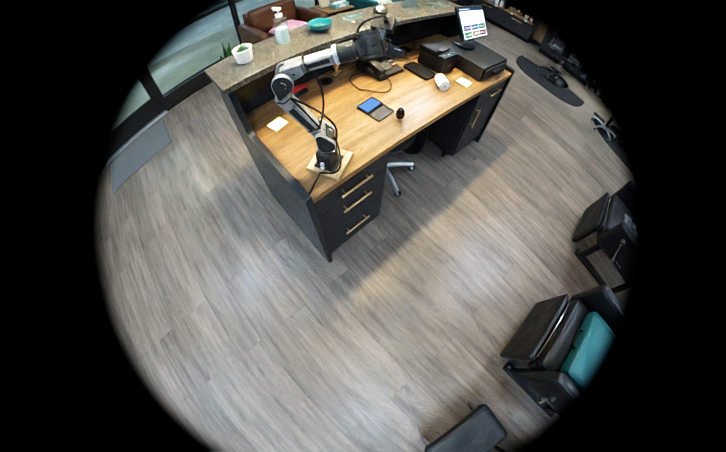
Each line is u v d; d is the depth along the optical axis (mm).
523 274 1592
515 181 1923
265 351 1358
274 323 1432
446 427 1185
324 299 1507
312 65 572
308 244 1650
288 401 1239
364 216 1445
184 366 1261
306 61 561
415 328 1446
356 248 1648
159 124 2174
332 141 830
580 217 1808
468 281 1571
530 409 1193
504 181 1916
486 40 3133
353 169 978
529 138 2165
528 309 1488
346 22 1023
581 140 2258
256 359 1333
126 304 1381
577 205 1860
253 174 1874
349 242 1664
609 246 1266
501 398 1246
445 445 952
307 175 962
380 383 1308
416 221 1740
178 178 1860
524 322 1376
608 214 1356
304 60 564
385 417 1220
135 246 1584
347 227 1421
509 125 2220
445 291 1543
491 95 1386
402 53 647
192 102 2308
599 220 1364
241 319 1429
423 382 1310
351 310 1484
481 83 1288
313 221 1035
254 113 1117
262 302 1481
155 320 1365
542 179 1953
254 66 839
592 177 2024
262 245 1637
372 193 1315
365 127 1077
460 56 1255
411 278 1575
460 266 1613
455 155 2003
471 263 1622
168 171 1893
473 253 1652
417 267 1605
